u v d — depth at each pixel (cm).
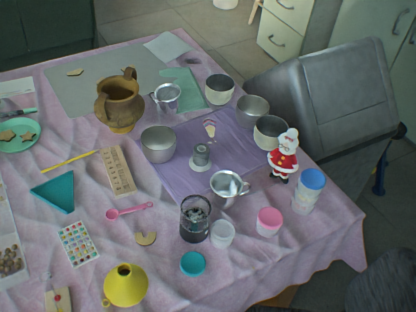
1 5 210.2
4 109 111.0
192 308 77.4
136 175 95.5
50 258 80.3
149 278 77.7
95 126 106.9
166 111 108.2
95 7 304.0
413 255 73.0
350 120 118.1
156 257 80.8
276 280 89.1
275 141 96.7
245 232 85.2
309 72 113.3
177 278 77.8
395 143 208.8
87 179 94.4
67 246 81.2
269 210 84.5
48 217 87.0
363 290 83.2
